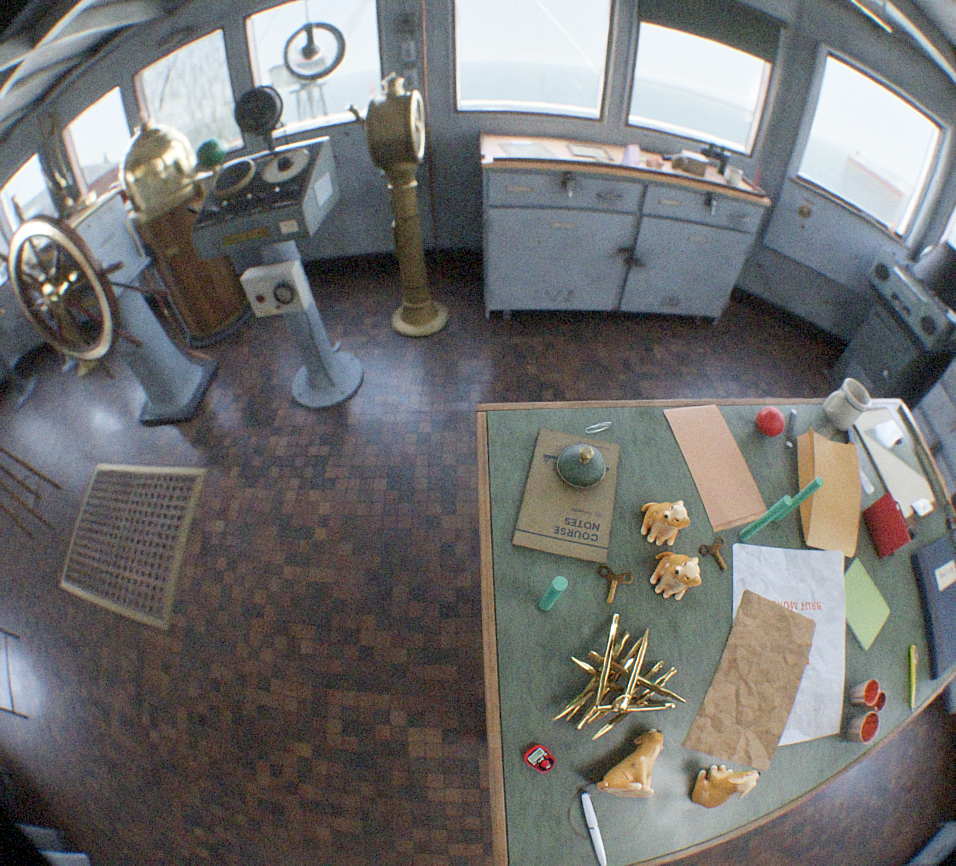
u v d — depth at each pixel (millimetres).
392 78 1101
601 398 1813
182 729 819
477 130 1805
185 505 1400
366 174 1989
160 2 567
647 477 582
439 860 666
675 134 1647
